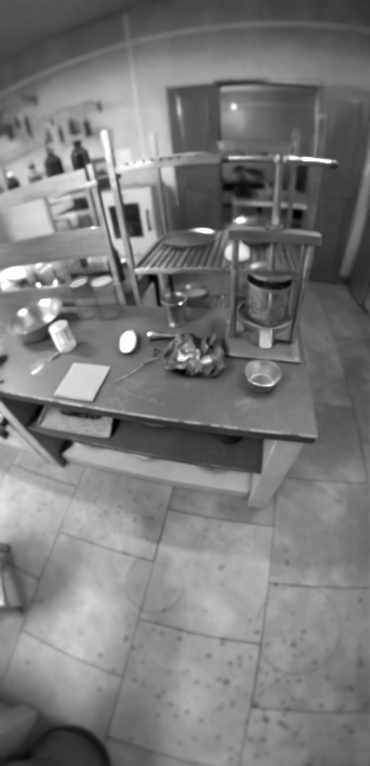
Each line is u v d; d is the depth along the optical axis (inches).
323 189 82.76
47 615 36.81
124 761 19.62
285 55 51.75
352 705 22.22
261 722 23.17
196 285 61.27
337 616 33.18
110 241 37.80
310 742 19.55
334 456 55.04
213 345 34.19
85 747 19.23
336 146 69.22
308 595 36.74
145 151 88.18
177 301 38.96
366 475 50.62
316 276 110.77
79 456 56.94
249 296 28.96
